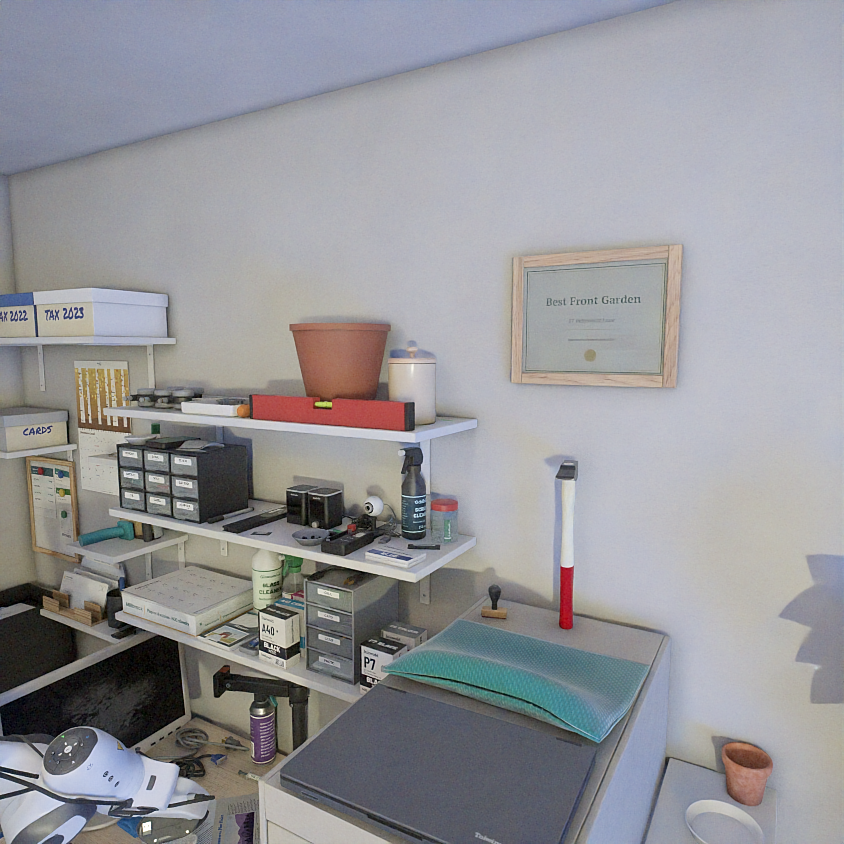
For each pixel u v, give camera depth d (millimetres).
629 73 1113
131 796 974
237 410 1351
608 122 1139
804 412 1029
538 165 1212
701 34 1051
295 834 747
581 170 1172
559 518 1262
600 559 1228
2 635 1966
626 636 1153
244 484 1574
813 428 1025
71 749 906
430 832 655
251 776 1610
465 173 1291
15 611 2131
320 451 1562
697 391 1108
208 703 1882
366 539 1298
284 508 1556
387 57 1270
